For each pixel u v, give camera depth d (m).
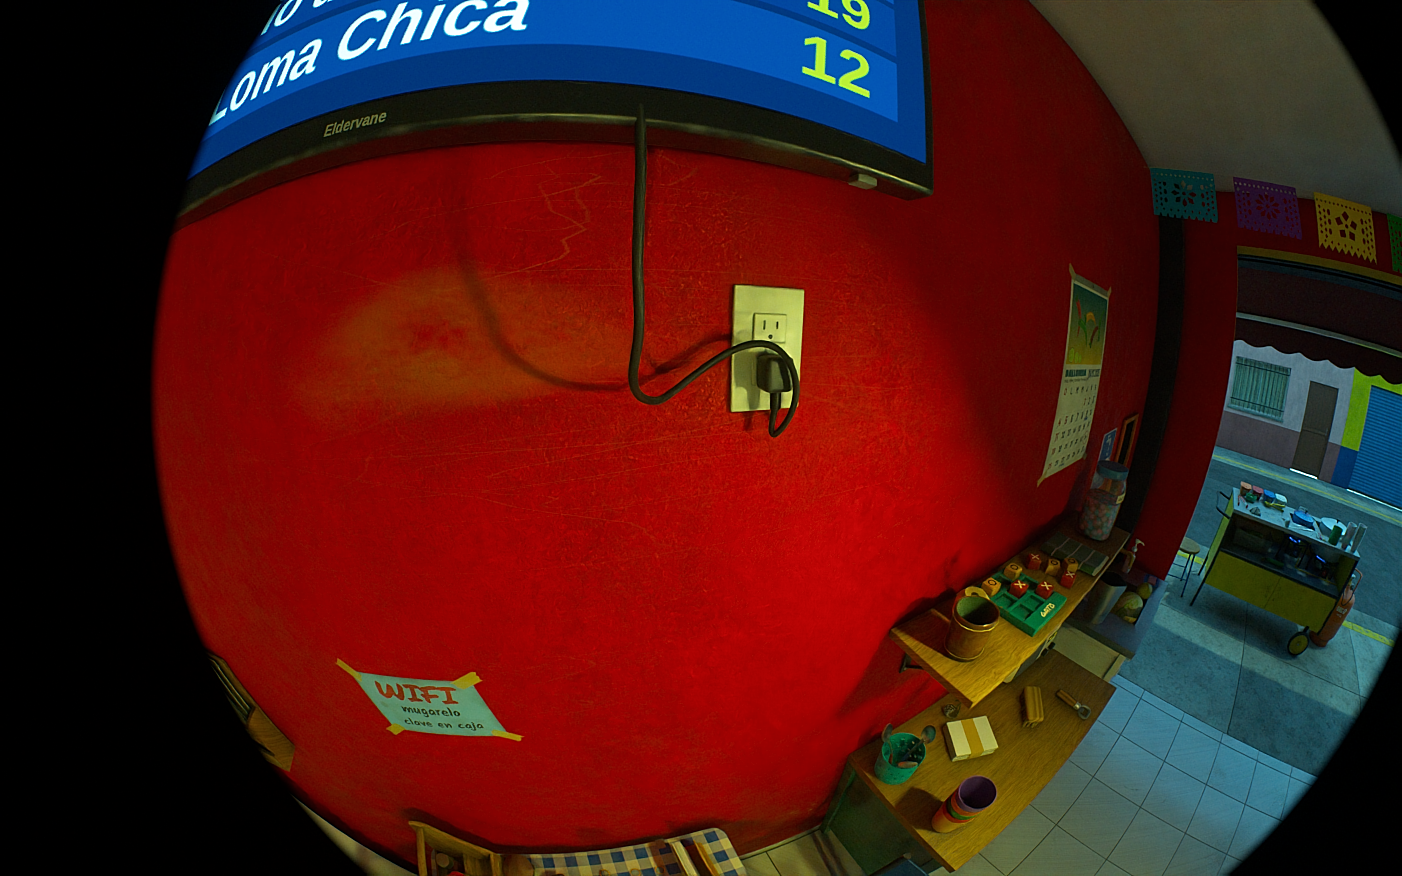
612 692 0.339
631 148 0.253
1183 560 2.222
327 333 0.148
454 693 0.234
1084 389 0.765
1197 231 1.007
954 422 0.512
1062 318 0.638
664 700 0.378
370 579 0.185
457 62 0.088
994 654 0.476
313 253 0.124
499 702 0.265
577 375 0.275
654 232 0.281
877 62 0.197
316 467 0.150
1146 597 1.064
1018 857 0.542
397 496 0.203
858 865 0.662
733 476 0.362
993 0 0.405
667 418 0.320
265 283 0.092
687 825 0.480
